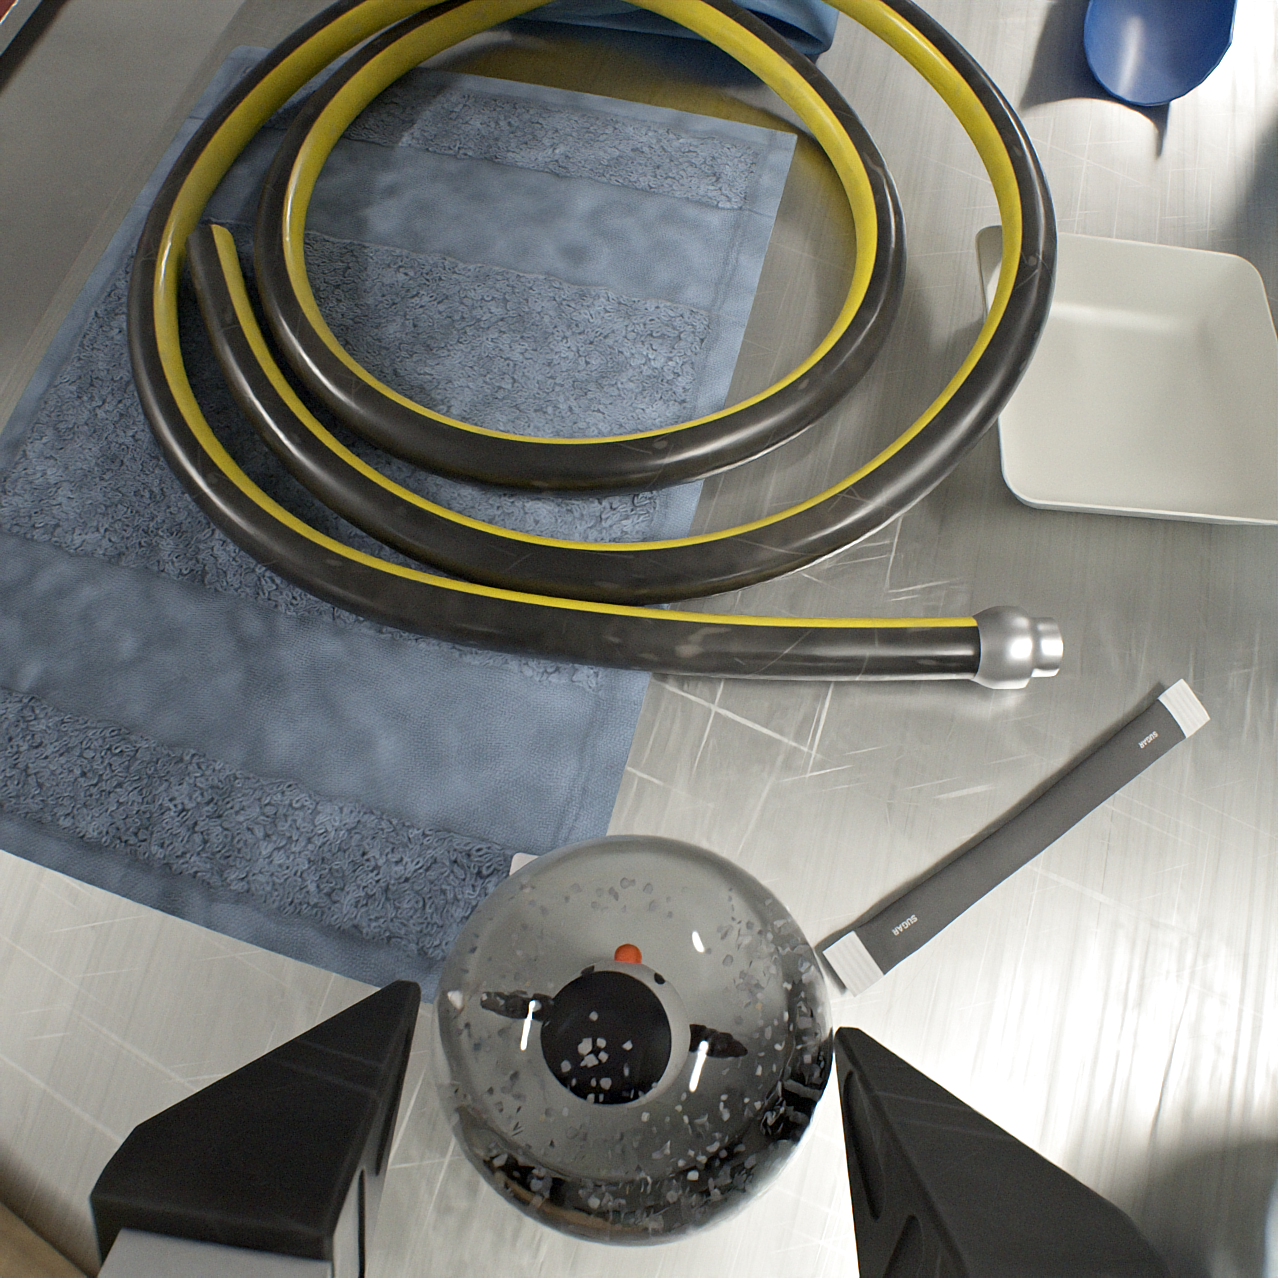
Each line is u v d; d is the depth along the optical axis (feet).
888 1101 0.442
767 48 0.933
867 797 0.747
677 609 0.796
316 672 0.762
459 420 0.837
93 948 0.700
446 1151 0.660
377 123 0.958
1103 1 1.023
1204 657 0.786
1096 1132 0.664
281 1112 0.367
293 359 0.814
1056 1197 0.372
